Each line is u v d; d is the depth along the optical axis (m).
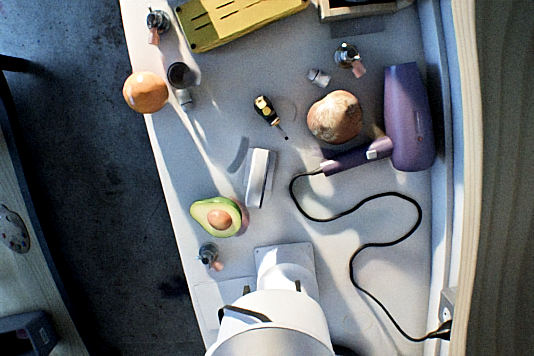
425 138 0.513
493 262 0.178
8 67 1.358
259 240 0.663
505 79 0.150
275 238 0.660
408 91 0.500
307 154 0.610
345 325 0.712
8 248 1.512
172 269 1.719
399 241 0.645
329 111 0.531
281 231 0.656
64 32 1.405
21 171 1.391
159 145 0.617
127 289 1.766
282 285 0.559
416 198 0.625
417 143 0.515
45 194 1.633
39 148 1.565
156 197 1.610
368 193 0.626
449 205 0.564
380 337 0.719
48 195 1.634
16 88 1.484
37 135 1.547
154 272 1.728
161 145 0.616
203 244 0.662
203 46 0.523
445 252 0.590
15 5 1.380
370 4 0.491
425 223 0.639
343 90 0.576
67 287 1.577
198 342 1.846
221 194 0.639
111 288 1.771
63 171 1.593
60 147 1.559
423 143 0.514
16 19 1.395
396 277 0.674
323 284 0.685
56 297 1.578
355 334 0.718
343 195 0.630
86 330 1.643
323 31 0.551
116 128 1.523
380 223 0.642
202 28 0.516
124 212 1.639
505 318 0.188
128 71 1.450
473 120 0.163
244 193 0.637
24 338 1.663
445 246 0.587
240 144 0.610
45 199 1.641
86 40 1.415
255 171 0.498
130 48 0.570
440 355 0.658
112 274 1.744
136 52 0.572
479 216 0.171
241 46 0.563
